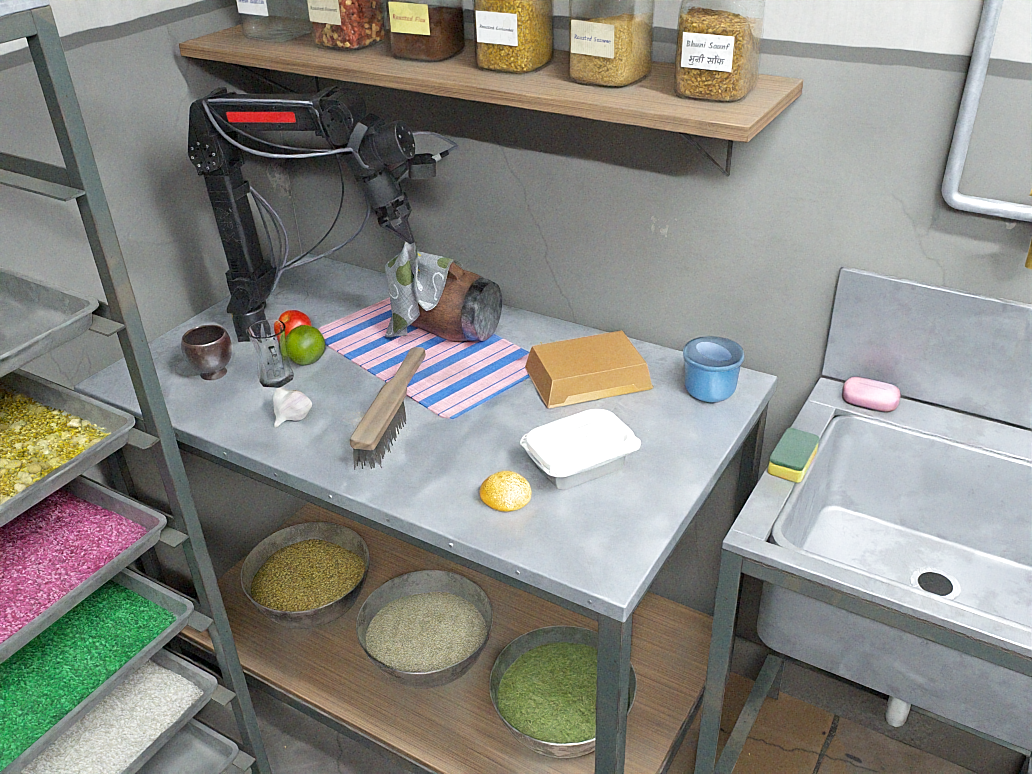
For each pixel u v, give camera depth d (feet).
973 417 4.892
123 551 4.365
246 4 5.370
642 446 4.879
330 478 4.738
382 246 6.600
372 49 5.264
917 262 4.725
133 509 4.638
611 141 5.270
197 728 5.669
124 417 4.228
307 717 6.698
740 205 5.062
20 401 4.556
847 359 5.133
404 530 4.513
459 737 5.853
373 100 5.996
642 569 4.146
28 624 4.008
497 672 5.945
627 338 5.450
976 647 3.767
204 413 5.247
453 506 4.533
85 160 3.593
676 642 6.424
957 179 4.356
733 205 5.083
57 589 4.321
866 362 5.084
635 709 5.985
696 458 4.783
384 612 6.481
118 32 5.284
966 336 4.732
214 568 7.162
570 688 5.853
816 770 6.250
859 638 4.177
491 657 6.364
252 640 6.551
